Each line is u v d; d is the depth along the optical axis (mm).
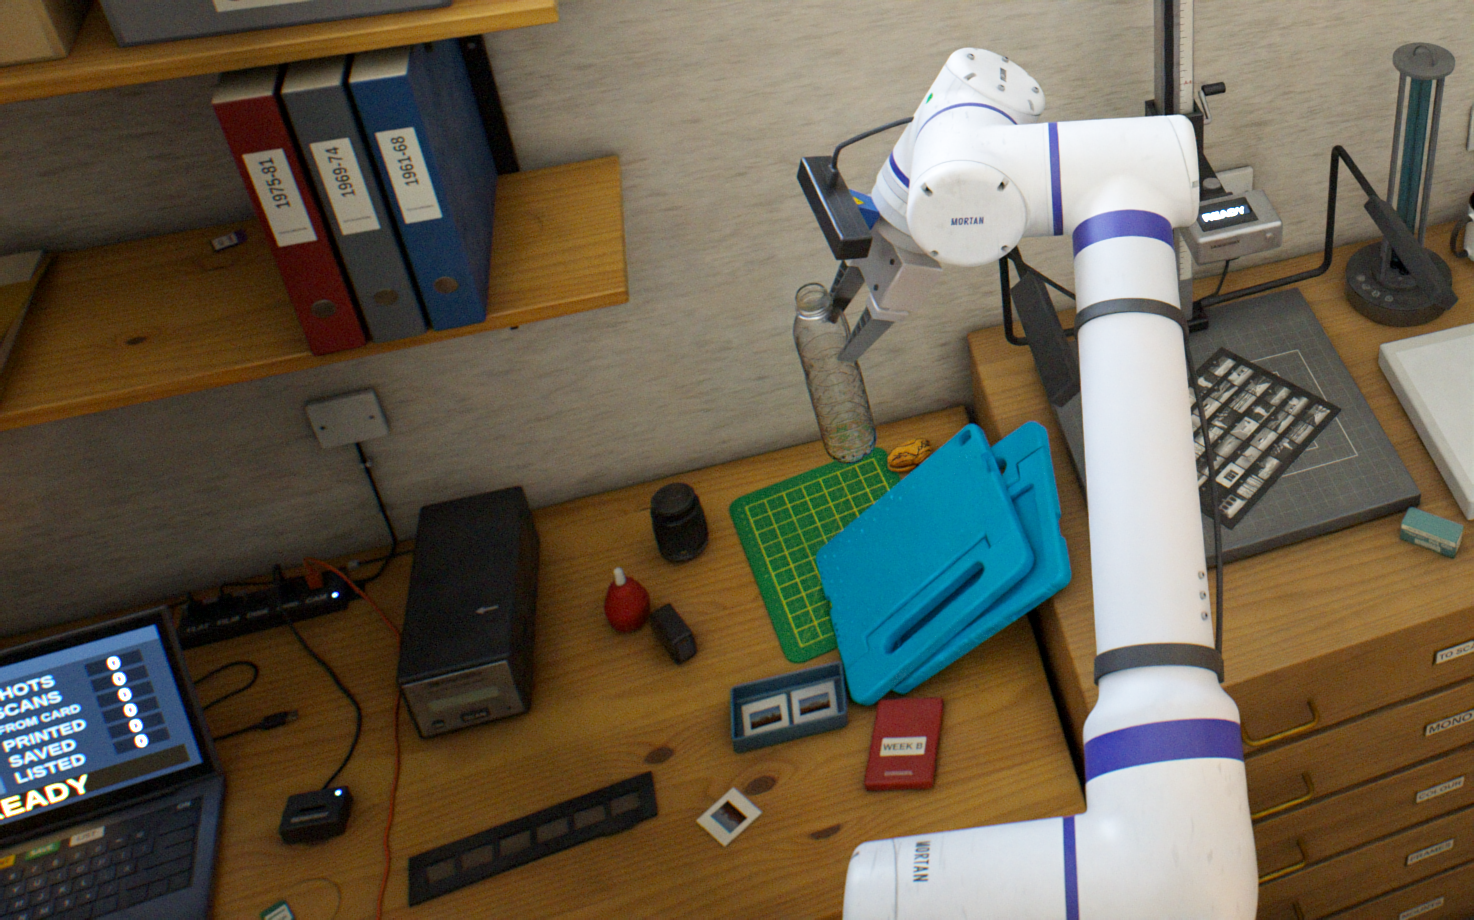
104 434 1819
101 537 1886
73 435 1805
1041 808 1770
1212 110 2196
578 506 2108
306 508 1973
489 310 1630
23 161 1629
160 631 1688
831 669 1890
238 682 1862
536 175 1827
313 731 1813
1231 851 1035
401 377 1928
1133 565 1139
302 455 1932
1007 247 1319
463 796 1753
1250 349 2179
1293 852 2037
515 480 2072
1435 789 2088
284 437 1909
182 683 1708
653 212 1942
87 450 1821
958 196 1284
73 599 1915
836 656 1927
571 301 1651
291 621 1886
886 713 1847
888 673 1850
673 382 2086
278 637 1917
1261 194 1882
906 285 1460
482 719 1817
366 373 1907
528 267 1690
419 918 1637
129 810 1707
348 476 1972
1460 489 1971
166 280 1648
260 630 1922
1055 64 2056
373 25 1433
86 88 1359
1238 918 1021
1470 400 2095
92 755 1685
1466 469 1991
